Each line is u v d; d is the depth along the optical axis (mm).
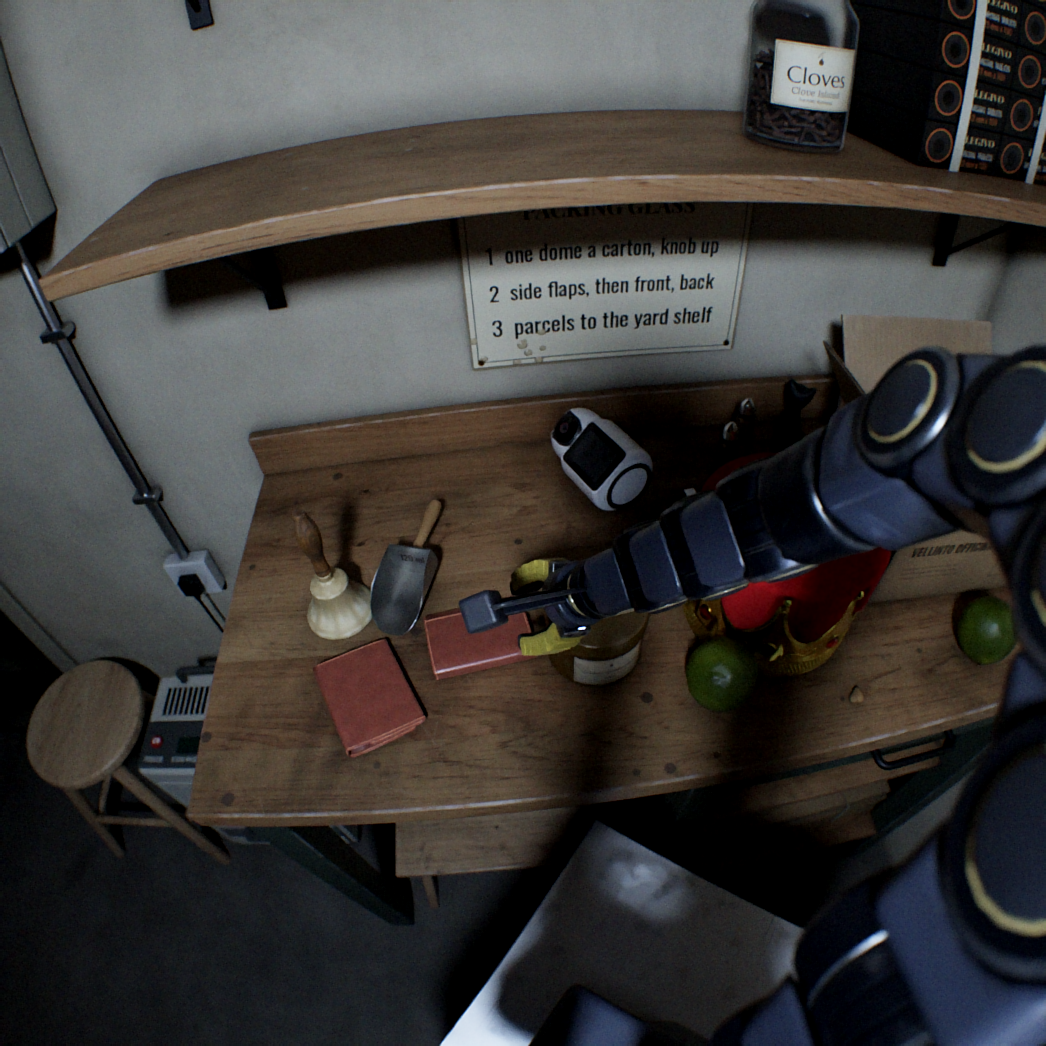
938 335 653
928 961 91
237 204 436
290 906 1210
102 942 1123
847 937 115
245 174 512
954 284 744
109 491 902
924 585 629
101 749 1020
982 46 352
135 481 863
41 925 1133
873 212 670
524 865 1038
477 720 601
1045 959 67
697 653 567
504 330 770
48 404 771
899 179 405
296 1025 1026
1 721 1546
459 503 813
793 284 746
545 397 843
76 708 1085
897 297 761
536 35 523
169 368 761
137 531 972
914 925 100
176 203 476
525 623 656
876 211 669
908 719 549
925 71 385
